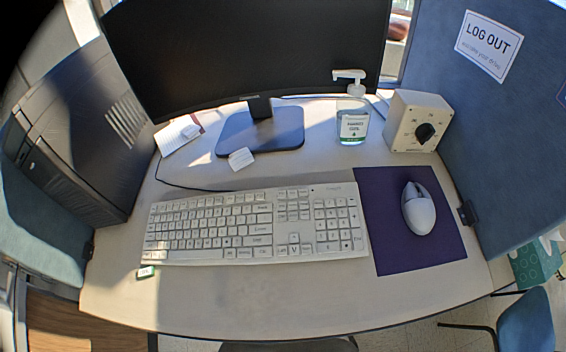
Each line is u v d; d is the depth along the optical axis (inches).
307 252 11.80
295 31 9.11
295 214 12.66
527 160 6.98
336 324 10.52
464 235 12.79
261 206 12.88
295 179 14.96
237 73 11.44
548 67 3.16
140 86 9.62
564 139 4.05
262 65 11.22
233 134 17.02
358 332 10.25
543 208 6.32
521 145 7.16
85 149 7.56
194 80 11.04
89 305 9.60
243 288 11.42
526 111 5.99
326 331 10.35
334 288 11.45
